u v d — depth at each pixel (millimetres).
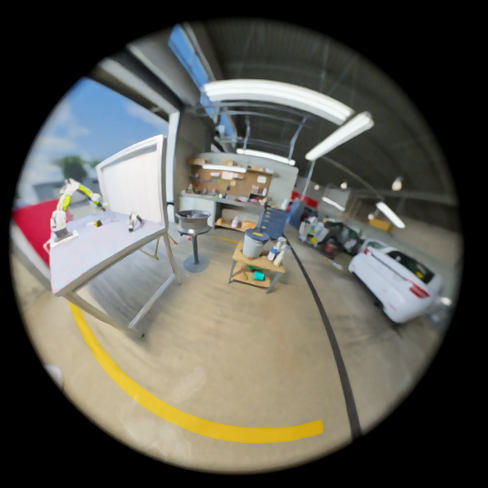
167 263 1221
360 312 826
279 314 902
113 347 251
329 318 826
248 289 1165
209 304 894
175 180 1939
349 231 3148
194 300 889
